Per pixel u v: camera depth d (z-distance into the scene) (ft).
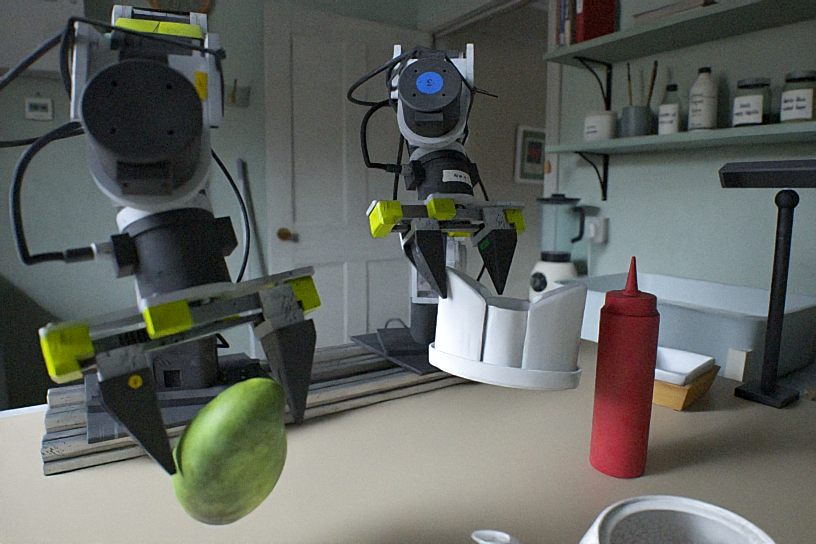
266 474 0.991
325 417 2.006
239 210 7.639
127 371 0.885
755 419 1.965
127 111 0.799
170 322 0.931
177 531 1.287
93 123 0.775
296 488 1.504
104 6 6.406
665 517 1.010
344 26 7.687
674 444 1.774
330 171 7.883
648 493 1.473
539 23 10.252
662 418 1.993
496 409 2.094
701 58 4.767
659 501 0.982
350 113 7.909
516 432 1.884
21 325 6.349
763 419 1.963
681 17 4.185
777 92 4.229
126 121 0.795
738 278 4.631
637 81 5.372
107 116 0.786
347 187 8.030
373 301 8.540
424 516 1.374
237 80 7.397
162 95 0.826
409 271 8.833
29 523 1.286
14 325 6.308
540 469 1.619
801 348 3.514
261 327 1.098
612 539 1.040
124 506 1.385
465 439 1.829
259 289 1.131
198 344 1.858
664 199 5.215
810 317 3.492
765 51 4.279
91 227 6.650
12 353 6.327
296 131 7.532
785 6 3.720
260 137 7.671
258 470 0.953
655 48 4.972
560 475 1.582
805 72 3.688
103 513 1.348
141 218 0.979
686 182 5.000
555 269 5.634
